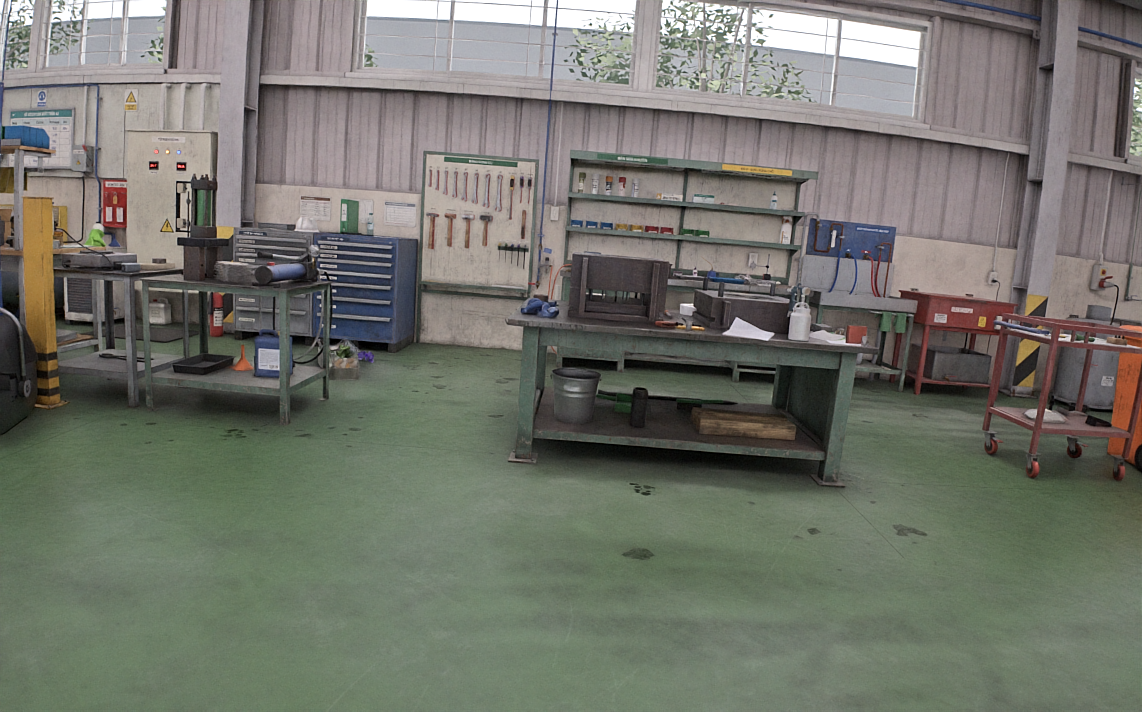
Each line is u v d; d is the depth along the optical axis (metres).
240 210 5.555
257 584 1.830
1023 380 5.775
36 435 2.742
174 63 5.788
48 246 3.057
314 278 3.672
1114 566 2.297
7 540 1.820
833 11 5.606
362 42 5.727
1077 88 5.777
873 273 5.915
